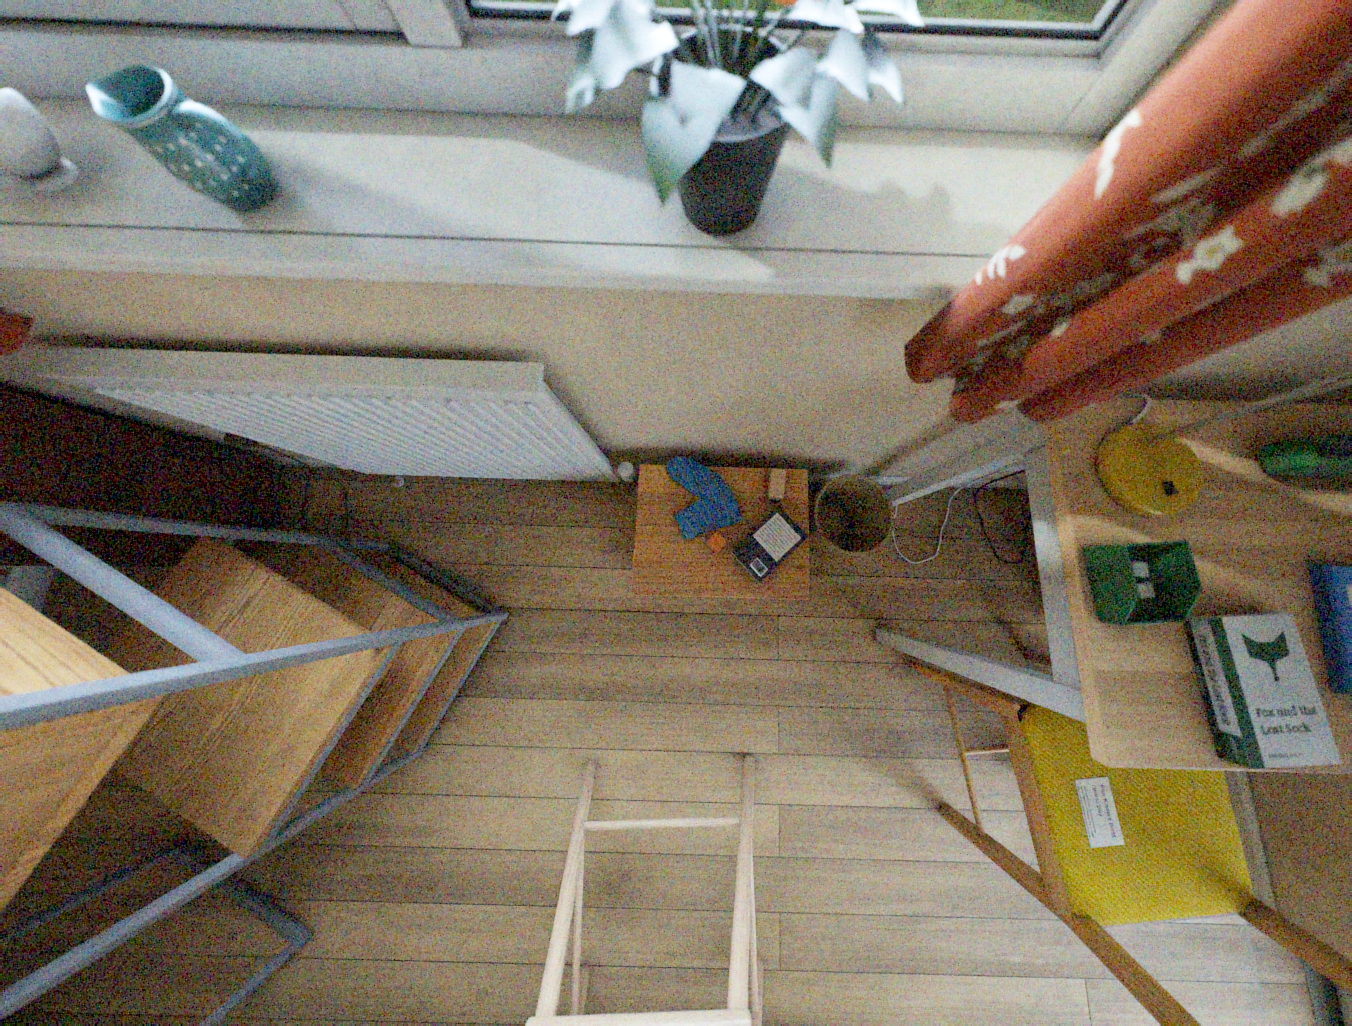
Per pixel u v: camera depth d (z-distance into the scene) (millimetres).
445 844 1114
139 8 368
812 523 1103
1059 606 614
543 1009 606
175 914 1074
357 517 1296
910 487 1056
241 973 1050
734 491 1020
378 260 397
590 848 1116
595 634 1231
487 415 673
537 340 581
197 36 381
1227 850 735
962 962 1072
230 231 405
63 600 1234
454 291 483
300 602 785
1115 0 374
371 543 1189
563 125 433
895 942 1079
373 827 1120
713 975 1060
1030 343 375
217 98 428
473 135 429
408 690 957
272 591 788
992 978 1066
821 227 410
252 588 789
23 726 361
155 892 1084
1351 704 524
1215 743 511
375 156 422
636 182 419
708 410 810
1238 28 195
